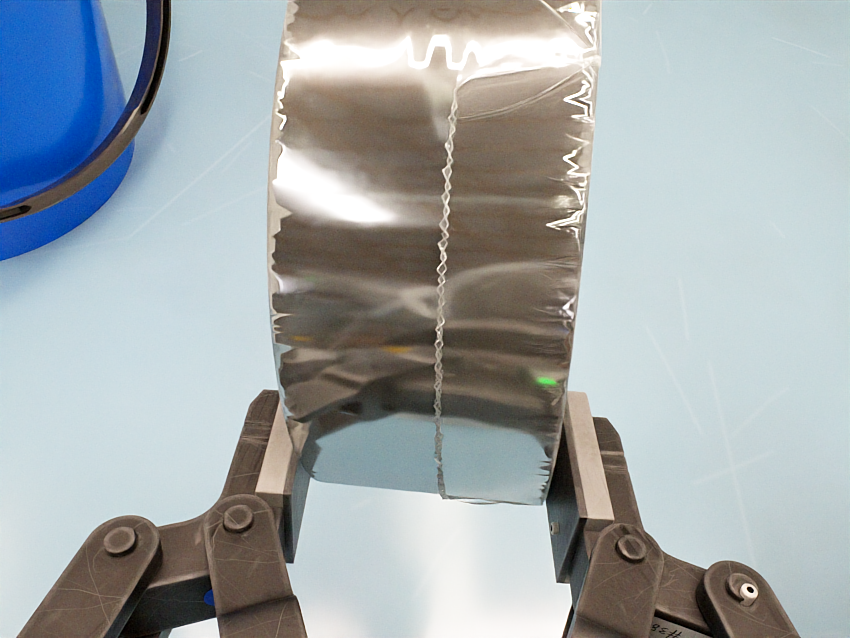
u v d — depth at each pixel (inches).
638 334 19.13
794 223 21.89
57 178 18.11
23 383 16.96
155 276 18.96
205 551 4.96
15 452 16.01
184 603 4.94
